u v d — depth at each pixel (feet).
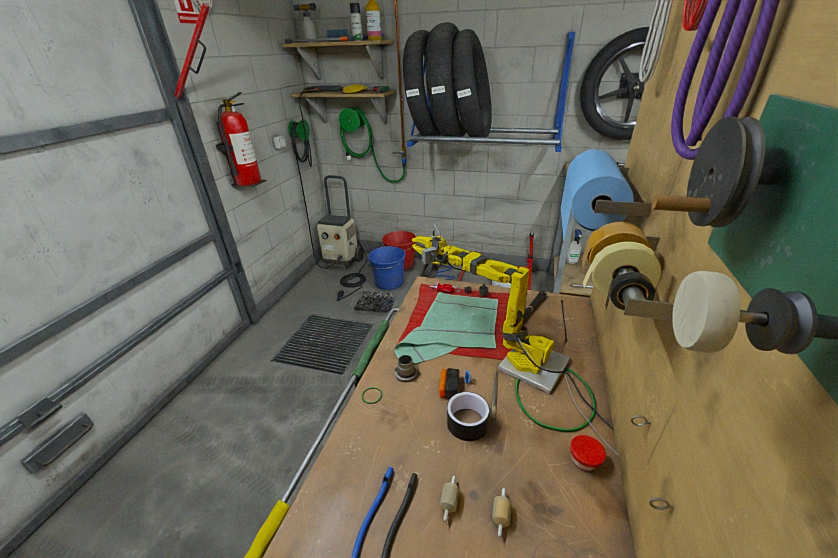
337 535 2.161
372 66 8.748
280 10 8.213
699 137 1.613
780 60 1.325
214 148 6.960
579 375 3.145
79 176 5.034
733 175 1.167
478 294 4.196
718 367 1.468
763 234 1.271
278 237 9.119
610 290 1.874
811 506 0.967
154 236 6.168
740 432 1.286
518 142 7.156
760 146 1.129
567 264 9.400
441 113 6.906
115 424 5.923
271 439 6.069
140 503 5.259
